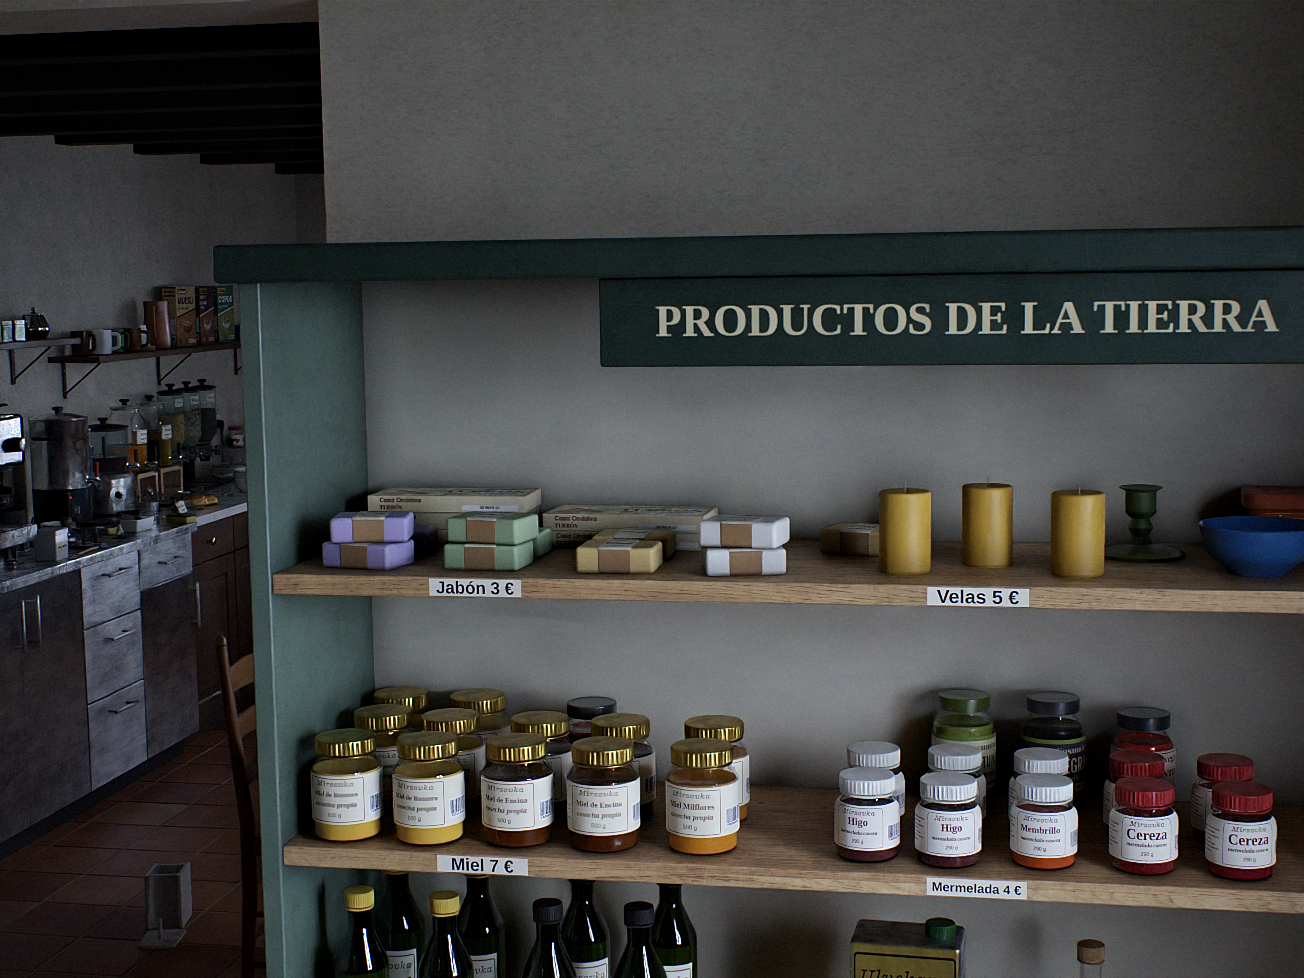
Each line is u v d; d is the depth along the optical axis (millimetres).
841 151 2156
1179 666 2133
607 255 1862
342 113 2261
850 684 2208
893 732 2204
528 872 1979
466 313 2243
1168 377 2099
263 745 2015
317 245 1919
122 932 5210
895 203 2151
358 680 2263
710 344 1869
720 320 1863
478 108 2231
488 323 2240
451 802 2017
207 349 8138
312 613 2112
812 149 2162
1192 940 2167
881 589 1873
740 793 2075
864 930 2040
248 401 1972
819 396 2175
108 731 6421
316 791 2036
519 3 2209
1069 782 1913
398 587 1969
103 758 6387
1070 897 1873
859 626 2197
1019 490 2144
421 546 2100
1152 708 2115
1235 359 1776
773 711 2229
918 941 2005
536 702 2283
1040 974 2205
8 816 5783
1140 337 1790
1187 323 1780
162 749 6831
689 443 2210
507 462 2255
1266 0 2049
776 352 1857
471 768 2123
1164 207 2094
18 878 5693
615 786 1971
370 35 2243
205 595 7307
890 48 2133
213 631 7383
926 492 1929
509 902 2320
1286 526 1936
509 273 1883
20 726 5849
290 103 5712
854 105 2148
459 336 2248
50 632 6028
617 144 2206
